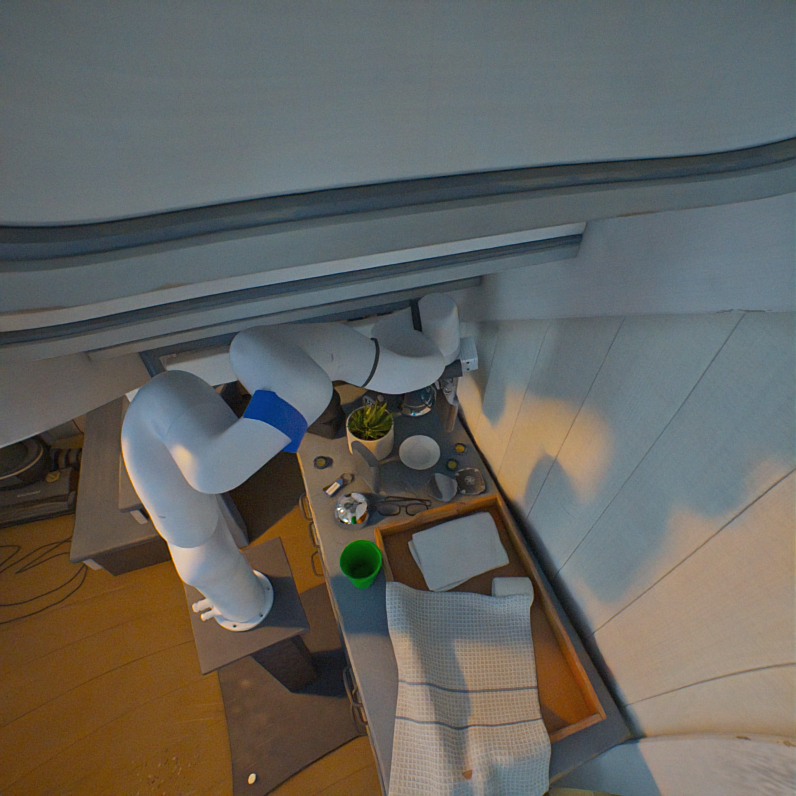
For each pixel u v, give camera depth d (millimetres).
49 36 146
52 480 1839
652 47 212
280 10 154
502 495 1190
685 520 611
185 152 174
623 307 574
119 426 1900
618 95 222
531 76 201
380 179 212
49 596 1651
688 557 621
